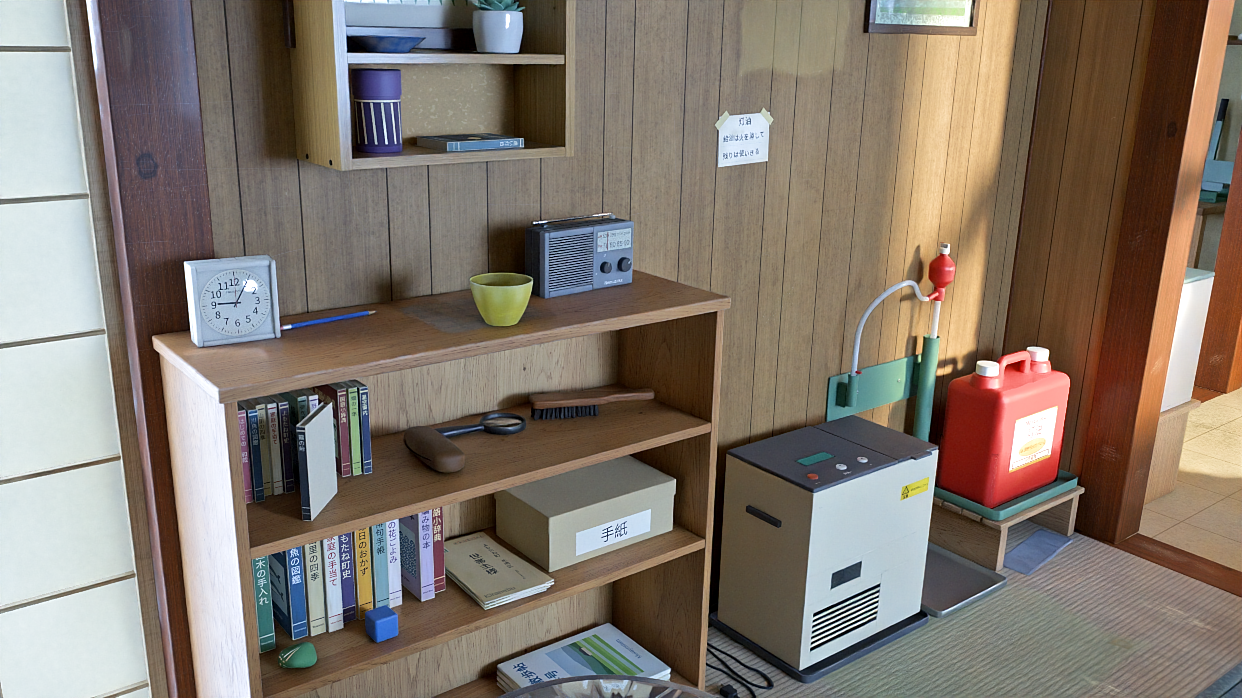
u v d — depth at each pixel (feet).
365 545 5.597
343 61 4.968
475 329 5.469
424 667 6.746
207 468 4.912
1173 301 9.174
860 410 9.025
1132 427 9.331
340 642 5.483
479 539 6.528
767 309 8.027
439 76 5.866
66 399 5.246
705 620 6.881
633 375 7.016
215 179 5.281
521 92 6.116
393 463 5.757
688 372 6.562
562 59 5.713
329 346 5.121
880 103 8.257
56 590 5.439
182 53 5.020
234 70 5.211
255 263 5.085
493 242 6.376
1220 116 14.978
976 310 9.796
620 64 6.636
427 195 6.027
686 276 7.425
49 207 4.993
